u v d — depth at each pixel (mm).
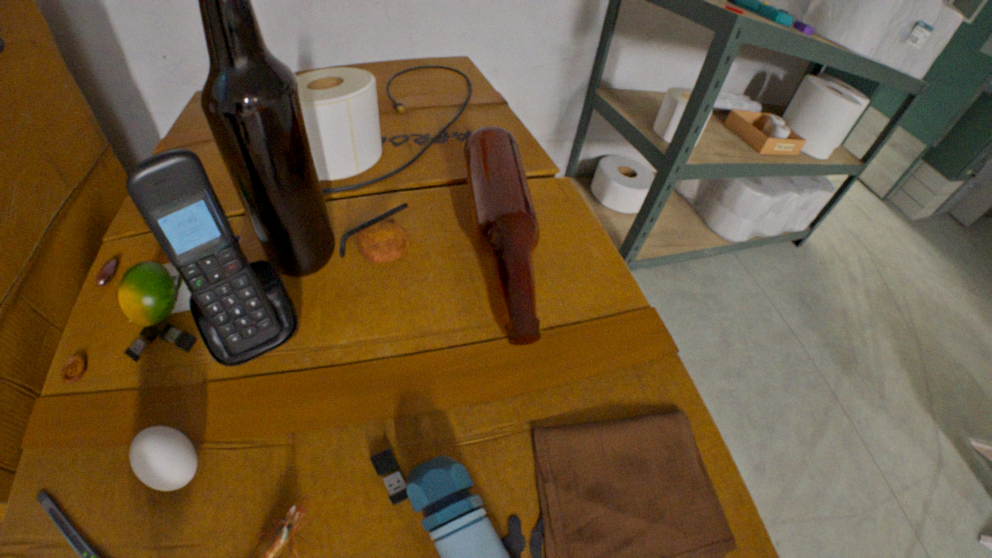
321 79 402
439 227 389
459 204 414
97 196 490
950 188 1281
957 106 1031
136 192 172
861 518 567
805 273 1098
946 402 737
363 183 425
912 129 1277
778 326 943
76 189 433
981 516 503
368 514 216
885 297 1039
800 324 949
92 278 324
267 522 205
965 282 1135
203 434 238
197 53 642
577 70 895
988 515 500
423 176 445
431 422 261
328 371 281
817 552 538
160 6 543
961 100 1006
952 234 1421
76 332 281
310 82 394
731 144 799
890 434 694
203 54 648
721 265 1099
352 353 294
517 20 764
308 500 218
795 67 969
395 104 552
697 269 1081
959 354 857
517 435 256
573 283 349
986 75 874
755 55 919
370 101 395
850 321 959
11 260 307
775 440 719
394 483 226
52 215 380
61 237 401
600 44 832
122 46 569
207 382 265
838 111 715
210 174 447
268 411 256
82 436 220
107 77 602
